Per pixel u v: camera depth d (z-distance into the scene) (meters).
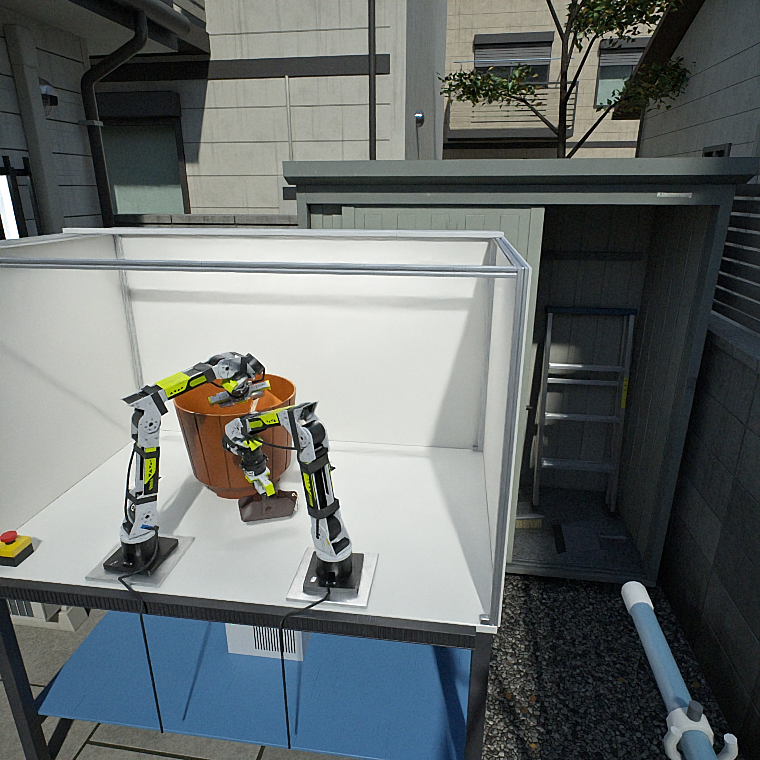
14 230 2.473
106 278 2.019
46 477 1.761
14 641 1.591
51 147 2.640
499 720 1.923
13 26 2.320
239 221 3.010
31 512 1.704
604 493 3.146
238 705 1.717
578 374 2.961
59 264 1.137
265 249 2.003
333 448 2.158
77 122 2.805
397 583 1.421
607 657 2.174
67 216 2.780
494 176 1.950
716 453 2.090
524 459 3.173
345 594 1.365
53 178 2.576
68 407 1.848
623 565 2.546
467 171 1.953
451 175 1.966
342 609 1.334
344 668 1.849
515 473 2.393
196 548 1.560
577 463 2.930
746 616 1.825
